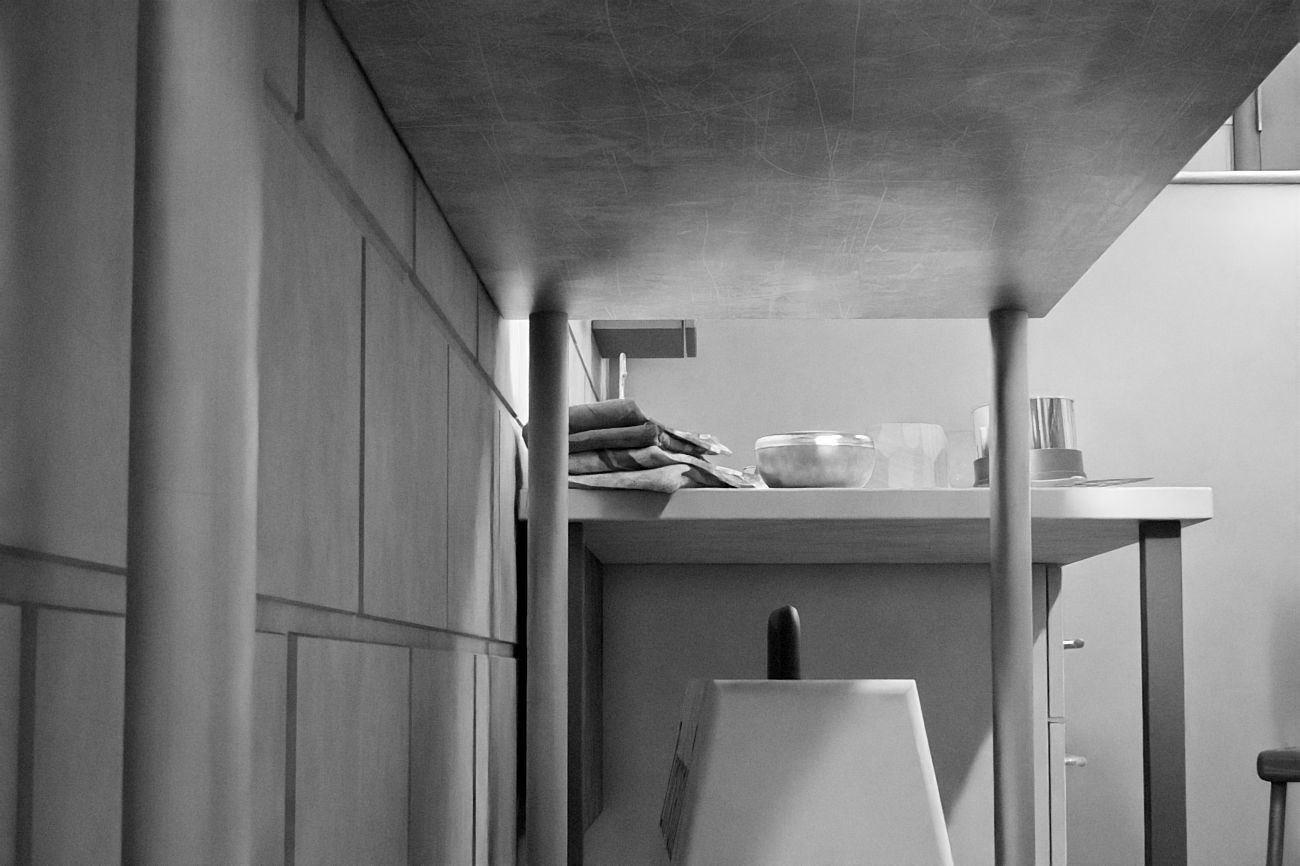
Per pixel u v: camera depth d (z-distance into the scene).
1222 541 4.129
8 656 0.600
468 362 1.802
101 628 0.693
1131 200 1.524
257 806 0.941
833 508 2.166
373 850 1.255
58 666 0.646
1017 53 1.166
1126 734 4.103
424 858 1.481
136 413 0.608
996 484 1.969
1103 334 4.168
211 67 0.611
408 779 1.414
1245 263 4.173
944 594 2.973
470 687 1.780
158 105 0.610
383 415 1.304
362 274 1.240
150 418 0.603
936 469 2.491
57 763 0.645
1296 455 4.140
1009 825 1.939
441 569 1.580
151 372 0.604
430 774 1.515
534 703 1.960
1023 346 1.978
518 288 1.869
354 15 1.099
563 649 1.967
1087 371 4.162
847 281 1.836
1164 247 4.179
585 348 3.469
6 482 0.601
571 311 1.985
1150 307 4.170
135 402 0.608
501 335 2.047
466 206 1.544
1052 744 2.955
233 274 0.609
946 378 4.167
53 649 0.641
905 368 4.171
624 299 1.923
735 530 2.315
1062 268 1.777
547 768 1.952
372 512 1.259
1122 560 4.131
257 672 0.940
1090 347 4.166
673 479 2.150
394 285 1.353
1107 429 4.152
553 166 1.424
